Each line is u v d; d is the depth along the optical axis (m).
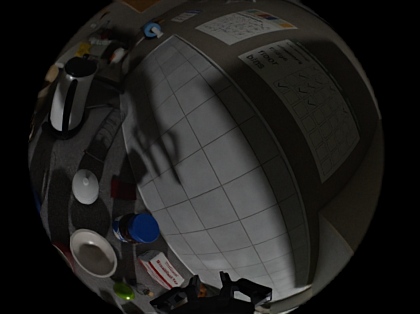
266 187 0.214
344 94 0.106
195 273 0.277
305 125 0.185
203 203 0.266
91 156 0.231
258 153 0.222
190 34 0.307
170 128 0.304
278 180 0.204
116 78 0.457
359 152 0.091
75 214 0.105
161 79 0.330
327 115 0.154
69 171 0.136
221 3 0.241
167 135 0.307
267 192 0.212
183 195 0.287
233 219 0.237
